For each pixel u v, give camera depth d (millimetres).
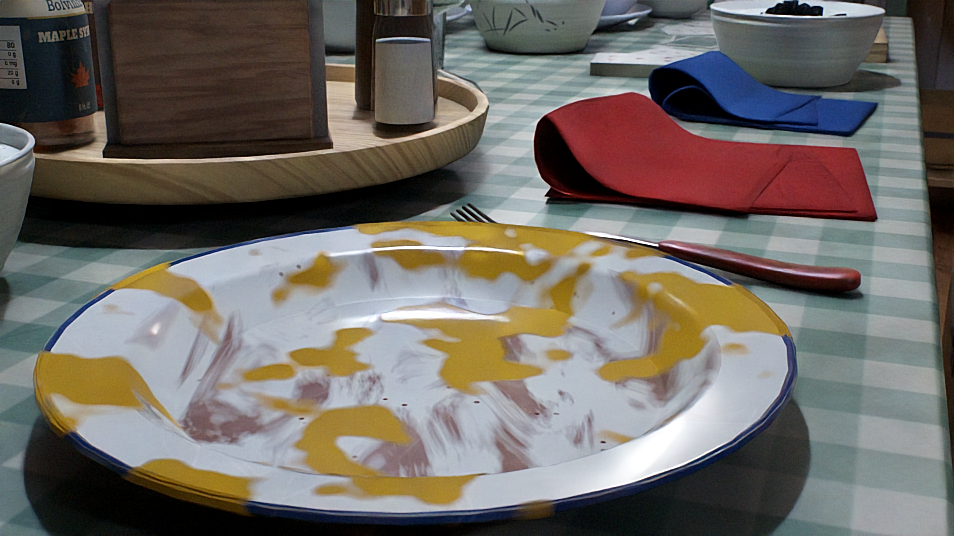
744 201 619
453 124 641
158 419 341
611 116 700
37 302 481
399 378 398
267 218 603
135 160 556
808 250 552
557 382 396
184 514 320
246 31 586
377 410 373
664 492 332
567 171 676
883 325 458
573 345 427
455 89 773
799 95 932
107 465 299
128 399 341
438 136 623
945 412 385
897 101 935
